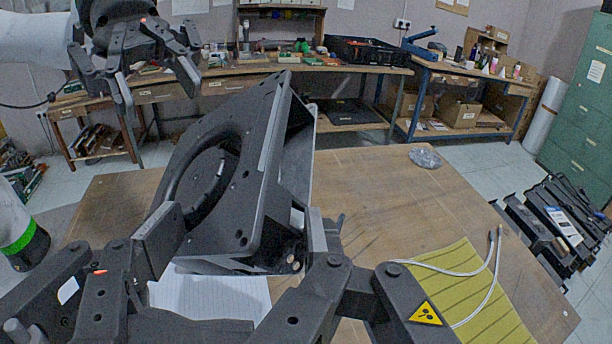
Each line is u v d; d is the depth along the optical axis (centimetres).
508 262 37.7
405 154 66.0
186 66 19.1
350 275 7.6
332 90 248.3
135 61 19.2
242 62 148.7
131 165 185.7
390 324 7.4
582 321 83.6
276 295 33.4
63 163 178.8
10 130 156.4
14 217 34.4
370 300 7.2
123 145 185.3
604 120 142.9
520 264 37.0
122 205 43.7
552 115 216.7
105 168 179.3
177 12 166.4
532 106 251.5
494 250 40.2
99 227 38.3
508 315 28.9
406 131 217.4
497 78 191.0
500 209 101.1
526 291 32.1
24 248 36.8
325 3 194.2
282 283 35.1
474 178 202.5
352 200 50.5
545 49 224.2
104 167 180.3
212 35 187.3
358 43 193.5
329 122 202.4
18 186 122.1
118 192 46.5
